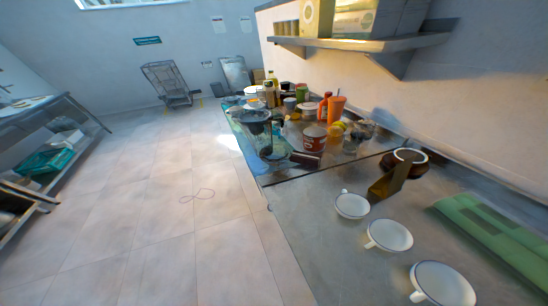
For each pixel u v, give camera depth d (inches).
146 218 58.53
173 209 60.55
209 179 71.14
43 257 50.78
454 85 22.39
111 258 48.79
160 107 148.23
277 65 71.59
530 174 19.47
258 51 147.17
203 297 39.78
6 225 53.28
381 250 17.48
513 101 18.47
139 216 59.44
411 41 19.46
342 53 37.32
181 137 102.05
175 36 123.59
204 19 121.64
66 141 85.81
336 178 25.80
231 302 38.60
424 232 18.51
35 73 112.13
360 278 15.79
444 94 23.75
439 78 23.53
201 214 57.87
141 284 42.98
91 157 93.03
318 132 29.27
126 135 110.67
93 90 132.12
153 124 120.78
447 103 23.85
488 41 18.37
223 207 59.35
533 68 16.54
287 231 19.94
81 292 42.74
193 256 47.25
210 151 87.54
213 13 120.77
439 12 20.91
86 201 67.33
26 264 49.56
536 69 16.41
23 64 107.05
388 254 17.14
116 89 136.15
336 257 17.34
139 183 72.97
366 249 17.68
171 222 56.42
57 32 105.49
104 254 49.88
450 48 21.31
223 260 45.76
